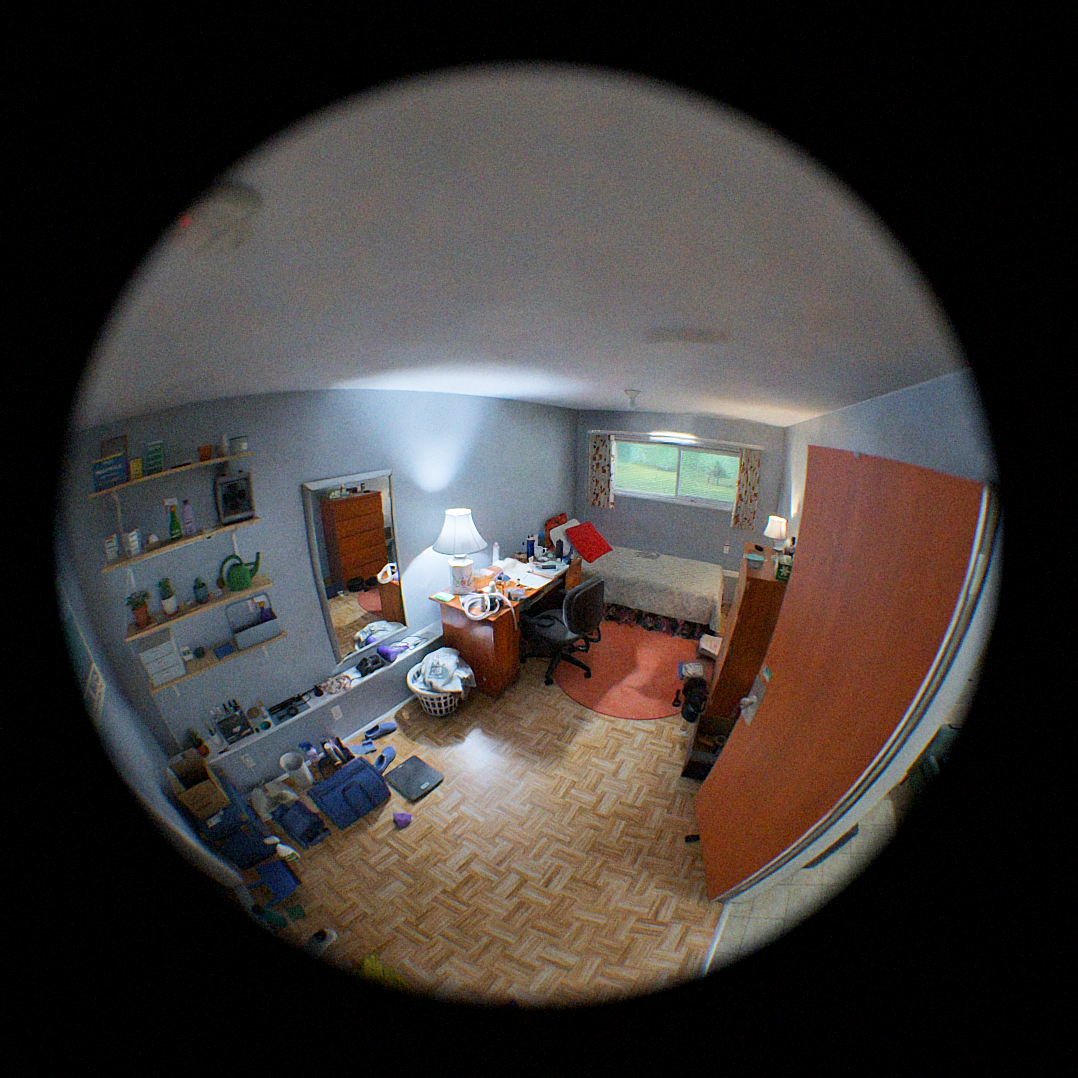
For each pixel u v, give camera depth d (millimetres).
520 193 279
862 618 624
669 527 4322
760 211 202
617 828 1407
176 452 999
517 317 844
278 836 985
